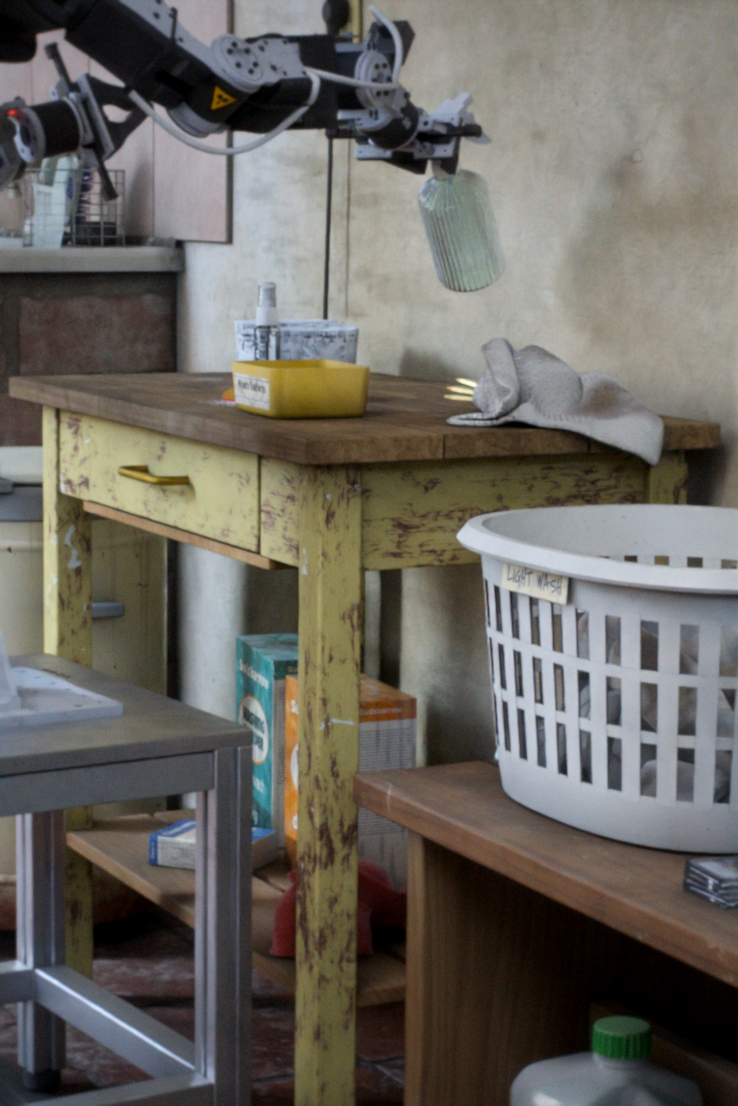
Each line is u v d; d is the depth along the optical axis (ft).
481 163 9.541
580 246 8.953
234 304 11.616
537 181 9.188
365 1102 8.982
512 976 7.498
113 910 10.686
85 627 9.792
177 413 8.312
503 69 9.359
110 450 9.160
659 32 8.443
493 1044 7.499
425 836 7.139
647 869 6.501
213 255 11.797
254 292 11.415
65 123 8.632
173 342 12.228
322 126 7.882
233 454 8.195
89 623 9.797
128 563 10.540
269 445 7.687
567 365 8.237
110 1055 9.438
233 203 11.566
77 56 13.108
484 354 8.254
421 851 7.307
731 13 8.077
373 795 7.412
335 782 7.777
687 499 8.445
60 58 8.767
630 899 6.224
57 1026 9.011
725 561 8.270
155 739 7.556
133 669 10.627
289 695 9.234
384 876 8.621
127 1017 8.418
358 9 10.326
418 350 10.064
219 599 11.952
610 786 7.034
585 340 8.957
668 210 8.452
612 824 6.746
